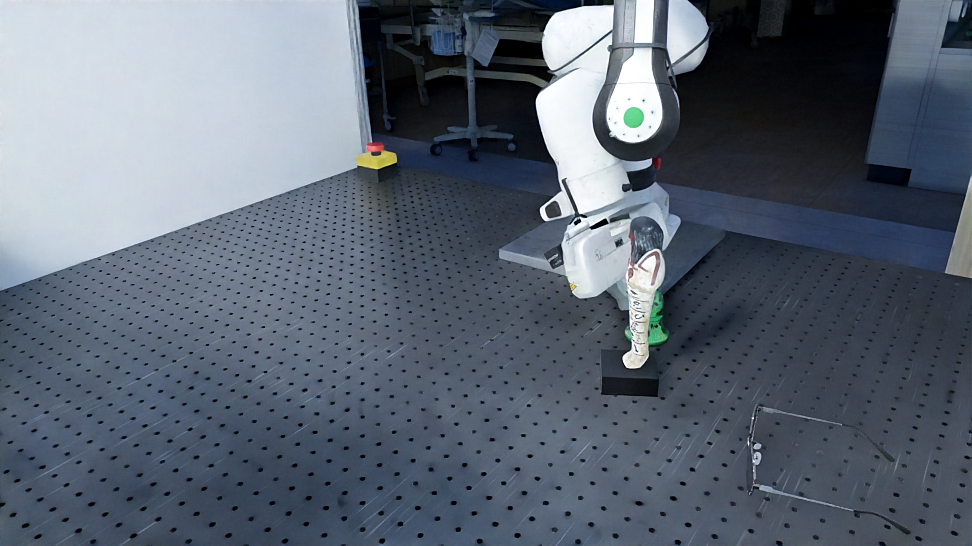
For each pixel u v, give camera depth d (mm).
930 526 664
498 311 1064
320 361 950
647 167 1169
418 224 1399
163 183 1360
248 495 723
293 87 1554
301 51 1550
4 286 1177
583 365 924
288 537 670
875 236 3347
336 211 1478
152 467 766
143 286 1174
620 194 931
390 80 6865
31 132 1158
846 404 835
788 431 793
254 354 970
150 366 950
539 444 783
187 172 1395
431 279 1170
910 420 806
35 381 925
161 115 1327
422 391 880
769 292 1098
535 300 1093
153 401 877
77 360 969
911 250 3193
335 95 1656
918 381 874
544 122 931
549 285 1139
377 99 6554
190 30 1336
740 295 1091
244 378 917
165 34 1299
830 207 3710
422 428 813
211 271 1221
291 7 1504
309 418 836
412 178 1671
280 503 711
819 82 6715
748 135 5058
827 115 5528
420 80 6149
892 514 678
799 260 1201
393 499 712
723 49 8758
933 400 839
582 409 838
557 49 1082
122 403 875
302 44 1548
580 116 908
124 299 1133
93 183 1254
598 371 911
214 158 1436
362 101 1702
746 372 900
